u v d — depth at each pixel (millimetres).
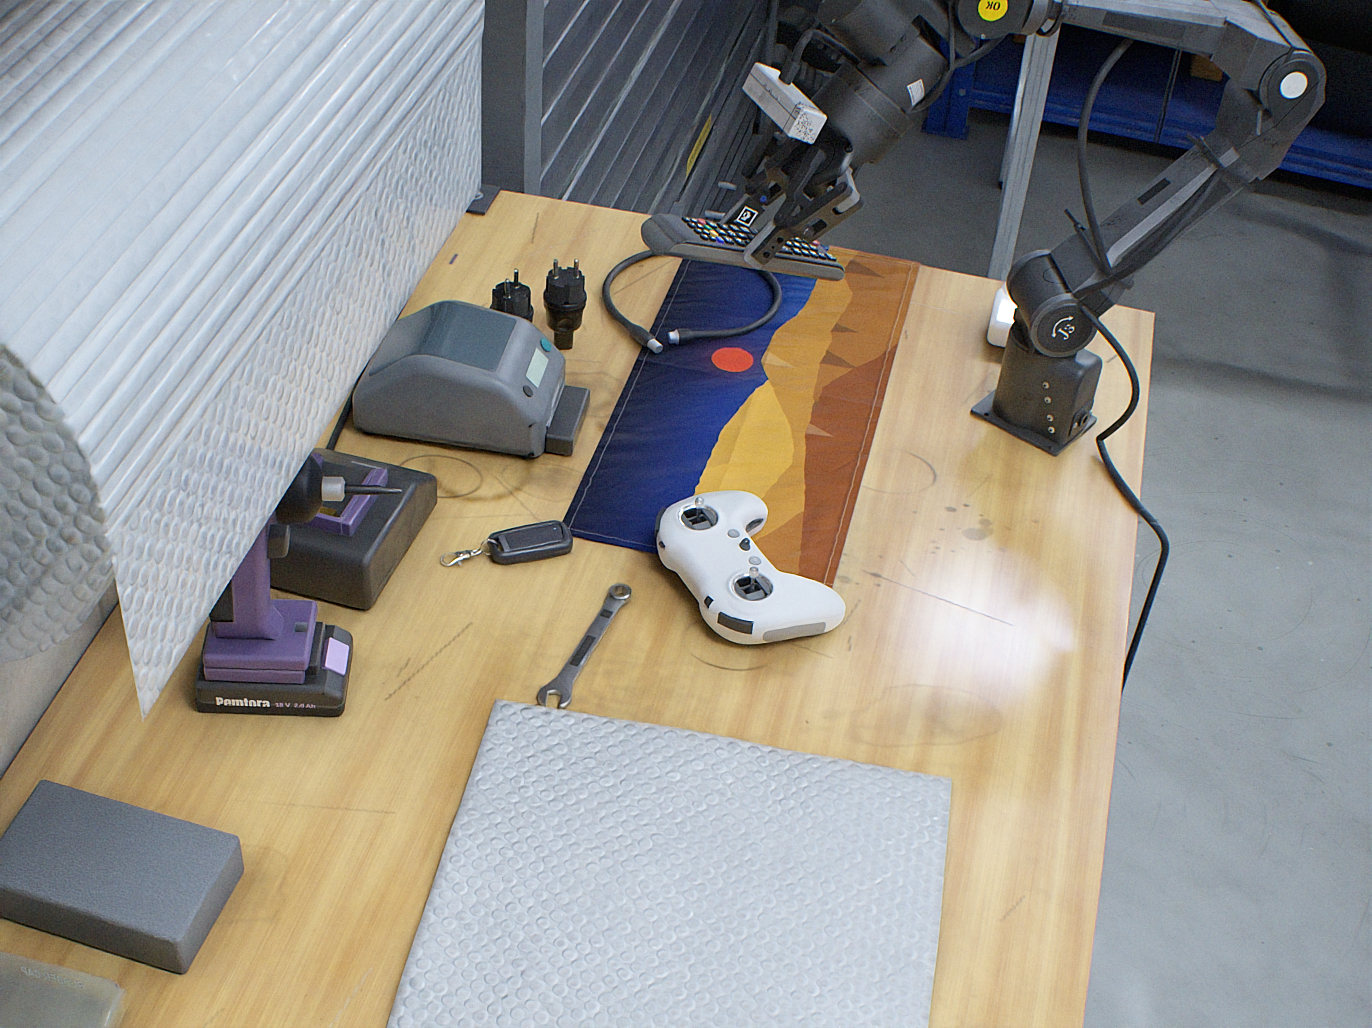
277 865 1305
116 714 1405
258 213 827
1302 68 1387
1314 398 3241
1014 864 1312
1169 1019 2300
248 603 1349
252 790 1353
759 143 1491
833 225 1429
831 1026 1201
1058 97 3735
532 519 1568
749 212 1490
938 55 1384
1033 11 1356
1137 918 2413
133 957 1242
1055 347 1579
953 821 1339
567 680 1428
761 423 1662
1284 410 3211
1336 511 3015
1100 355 1754
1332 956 2368
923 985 1231
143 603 798
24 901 1240
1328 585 2883
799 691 1430
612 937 1265
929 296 1817
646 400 1684
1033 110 3034
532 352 1615
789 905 1285
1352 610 2842
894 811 1339
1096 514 1585
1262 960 2364
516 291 1668
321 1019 1215
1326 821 2533
